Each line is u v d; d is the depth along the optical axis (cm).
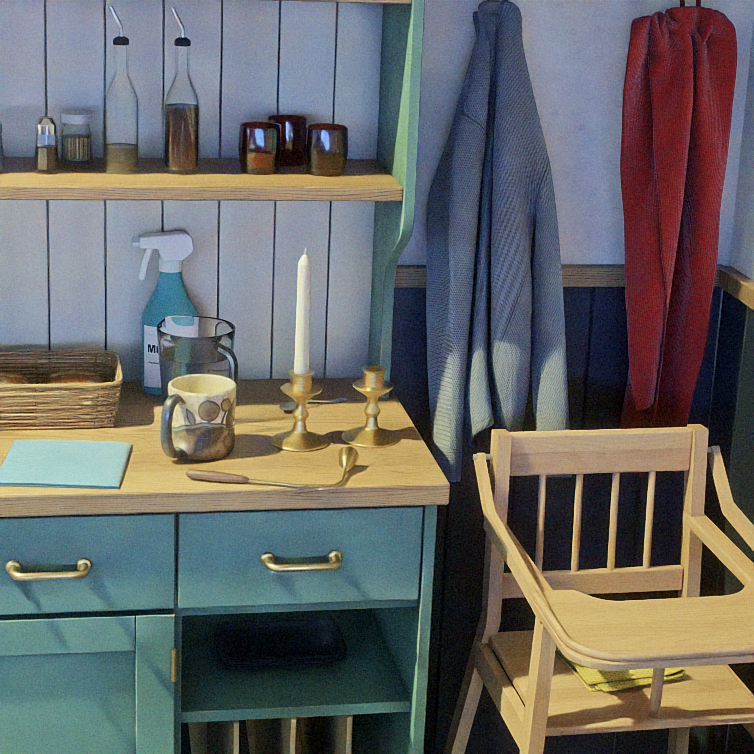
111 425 261.6
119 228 275.9
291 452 254.8
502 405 278.8
